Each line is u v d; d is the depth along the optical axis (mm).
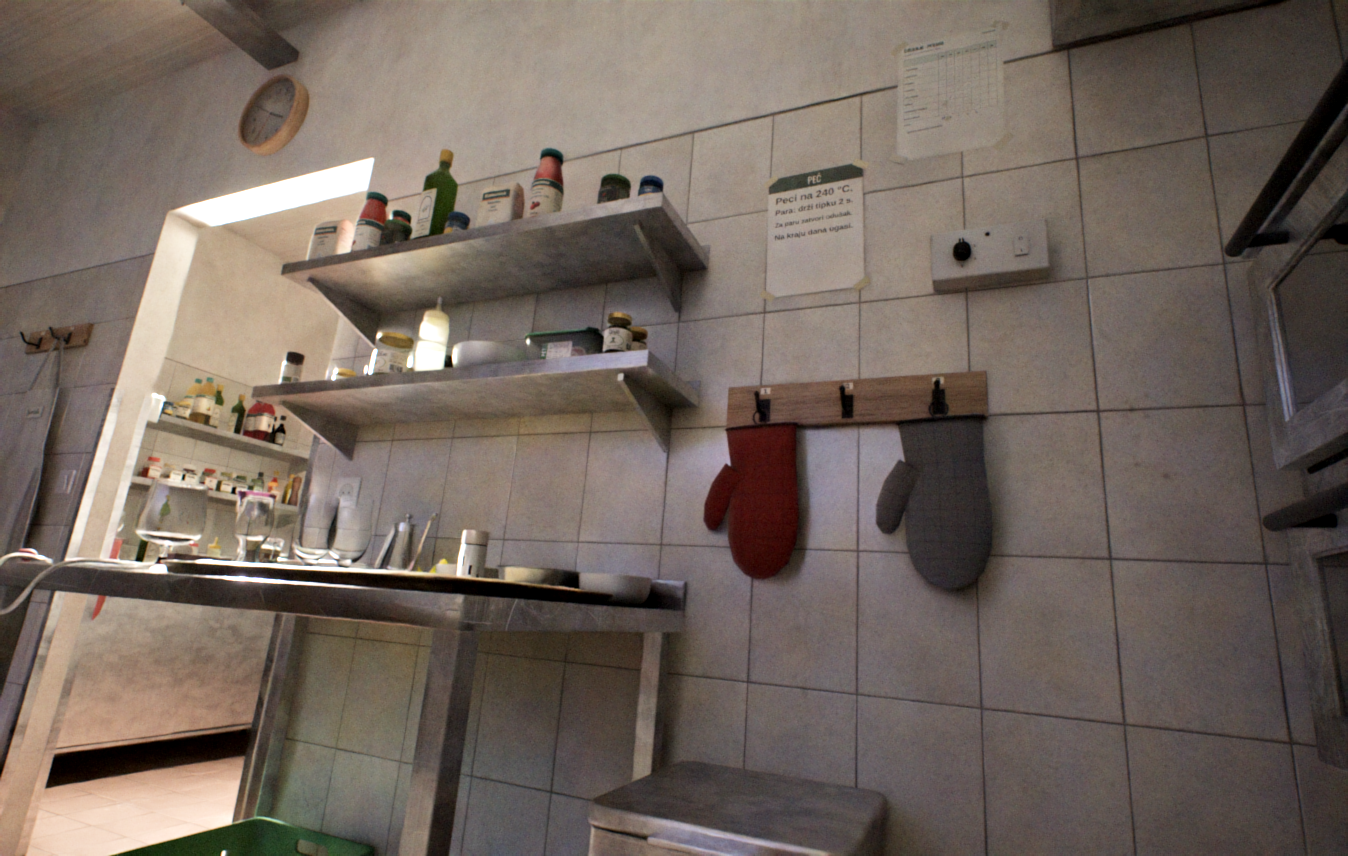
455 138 2017
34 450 2377
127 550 3089
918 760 1141
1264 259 950
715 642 1325
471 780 1453
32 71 2872
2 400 2669
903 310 1351
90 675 2877
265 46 2379
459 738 786
